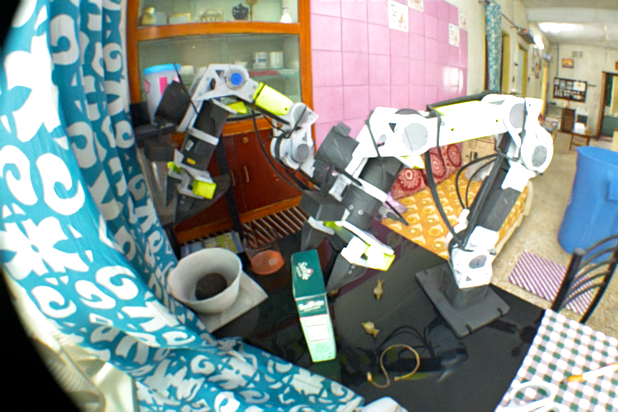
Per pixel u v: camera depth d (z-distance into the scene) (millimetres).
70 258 84
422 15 1608
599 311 807
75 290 91
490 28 2283
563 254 1353
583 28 3633
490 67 2481
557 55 5699
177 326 160
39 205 64
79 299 94
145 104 681
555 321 304
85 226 87
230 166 1011
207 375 233
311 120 481
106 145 185
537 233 1658
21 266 55
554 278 1159
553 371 215
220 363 251
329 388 251
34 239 64
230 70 328
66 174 73
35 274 65
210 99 327
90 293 100
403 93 1662
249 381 242
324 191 288
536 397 186
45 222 68
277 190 1197
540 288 1115
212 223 996
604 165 1043
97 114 167
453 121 285
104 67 197
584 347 229
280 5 1242
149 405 155
